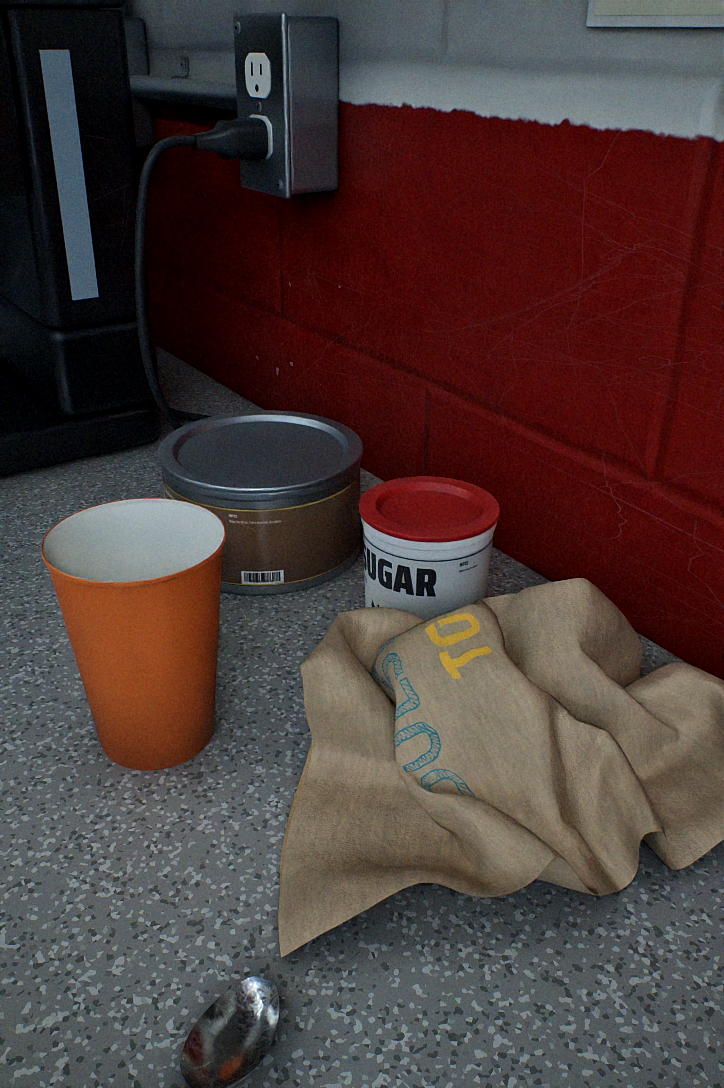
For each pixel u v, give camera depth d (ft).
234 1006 1.110
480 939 1.213
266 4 2.341
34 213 2.219
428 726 1.360
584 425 1.822
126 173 2.286
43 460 2.452
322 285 2.460
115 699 1.406
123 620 1.319
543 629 1.464
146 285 2.430
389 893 1.153
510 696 1.343
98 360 2.430
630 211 1.607
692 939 1.215
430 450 2.256
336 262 2.380
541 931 1.224
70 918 1.238
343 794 1.431
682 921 1.239
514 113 1.765
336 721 1.422
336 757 1.470
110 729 1.453
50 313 2.327
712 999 1.140
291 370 2.711
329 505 1.915
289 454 2.007
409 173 2.058
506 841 1.199
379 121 2.096
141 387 2.525
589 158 1.649
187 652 1.391
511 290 1.892
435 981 1.159
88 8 2.247
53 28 2.077
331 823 1.368
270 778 1.471
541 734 1.325
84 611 1.325
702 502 1.639
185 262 3.107
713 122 1.440
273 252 2.623
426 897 1.271
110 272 2.358
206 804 1.421
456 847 1.329
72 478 2.440
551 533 1.979
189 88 2.610
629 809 1.293
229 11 2.490
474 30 1.794
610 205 1.638
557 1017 1.118
